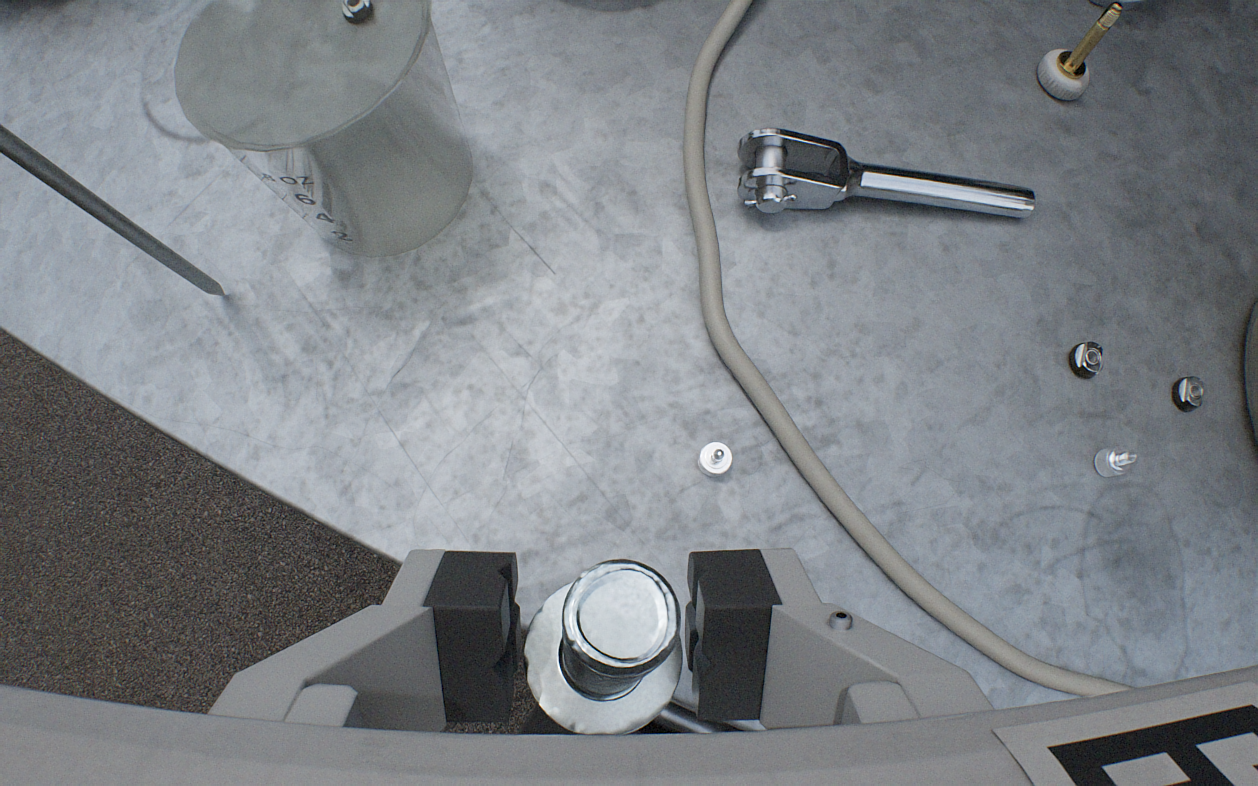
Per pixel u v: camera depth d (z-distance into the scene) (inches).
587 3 11.74
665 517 9.81
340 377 10.37
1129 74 11.29
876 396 10.10
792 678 3.25
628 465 9.98
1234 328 10.18
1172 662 9.07
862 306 10.40
